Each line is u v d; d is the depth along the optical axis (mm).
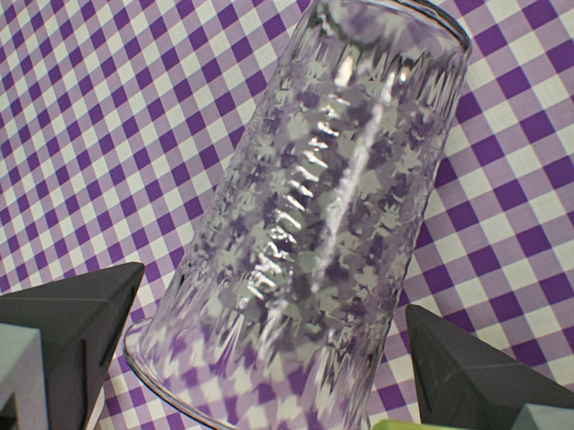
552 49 147
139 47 214
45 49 240
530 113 150
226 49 196
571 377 145
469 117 157
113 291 111
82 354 94
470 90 157
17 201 249
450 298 160
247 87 192
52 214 238
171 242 207
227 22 195
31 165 244
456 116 159
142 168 214
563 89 146
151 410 212
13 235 250
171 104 207
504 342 153
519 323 151
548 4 147
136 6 215
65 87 234
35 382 72
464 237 158
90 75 227
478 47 156
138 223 215
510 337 152
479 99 156
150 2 212
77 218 231
